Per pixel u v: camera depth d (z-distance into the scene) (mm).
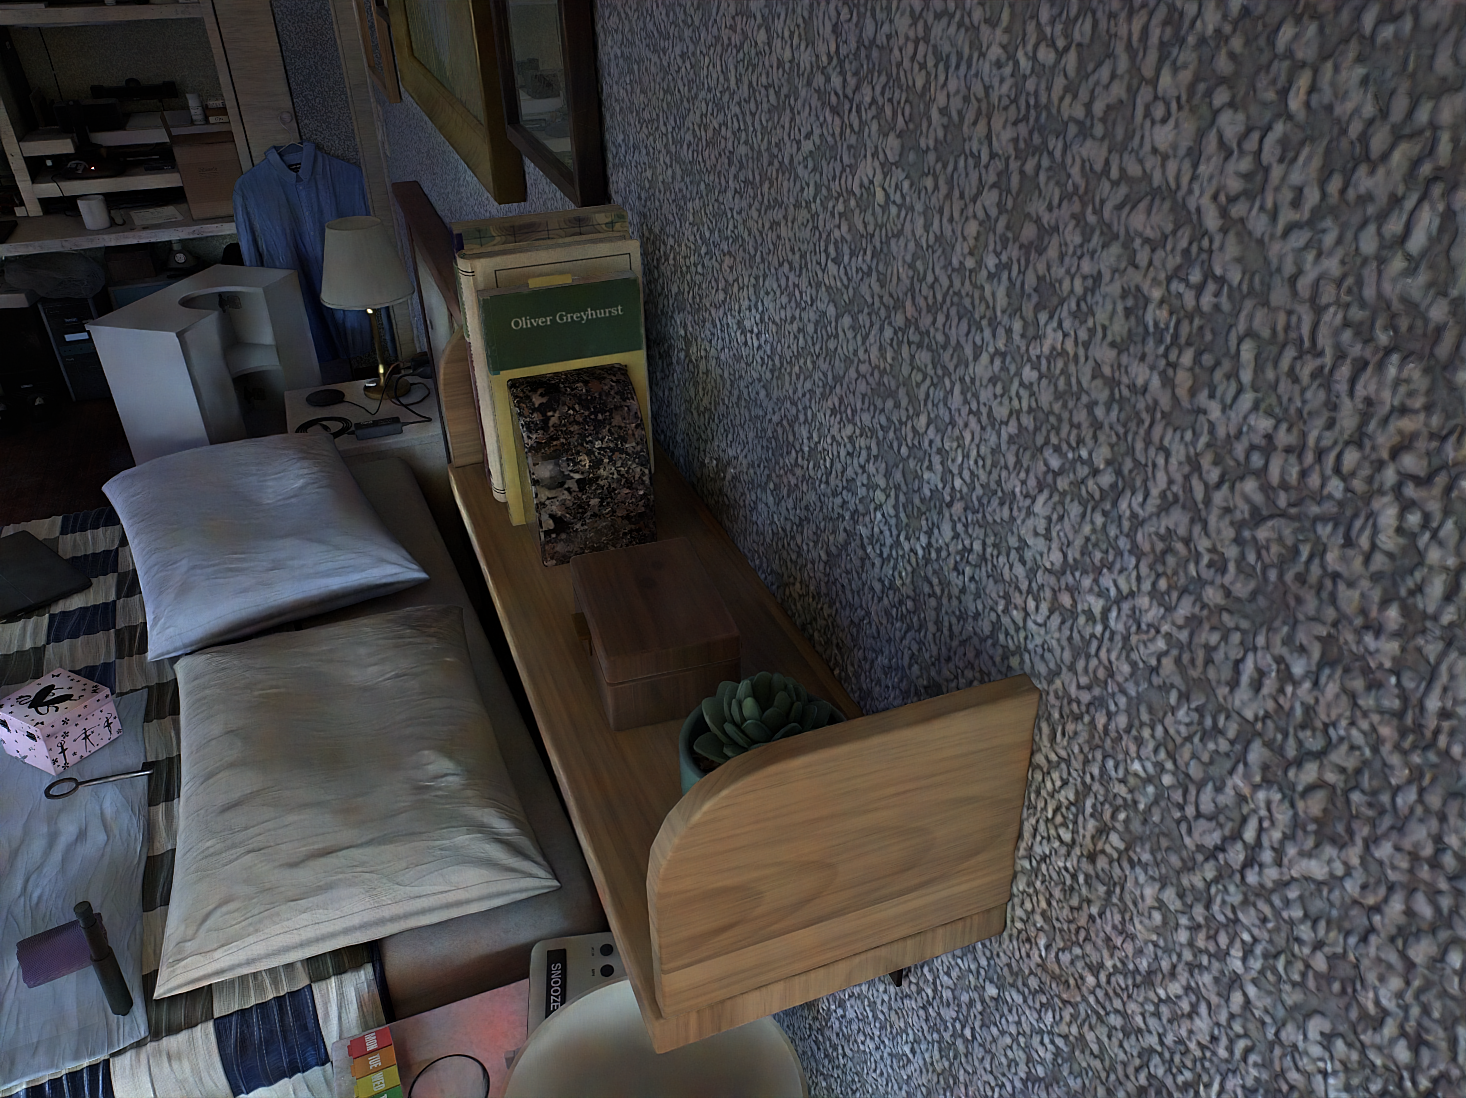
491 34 1179
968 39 418
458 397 894
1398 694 298
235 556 1966
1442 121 256
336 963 1380
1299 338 304
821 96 540
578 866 1526
